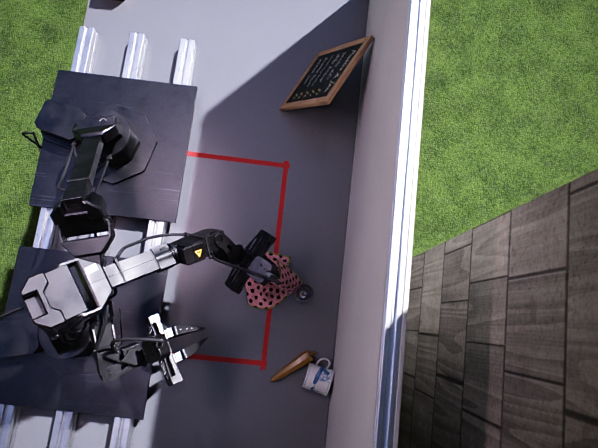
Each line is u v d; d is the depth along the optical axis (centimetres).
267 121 140.9
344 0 148.4
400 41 84.8
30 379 122.4
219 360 128.7
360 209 111.2
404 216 62.4
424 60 66.3
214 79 142.8
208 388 127.4
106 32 144.7
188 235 104.4
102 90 136.5
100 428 125.0
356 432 82.5
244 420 126.2
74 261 89.0
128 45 139.7
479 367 69.2
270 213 136.1
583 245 48.3
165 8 146.5
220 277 132.6
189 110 136.0
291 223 135.7
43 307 84.1
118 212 130.4
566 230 51.6
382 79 100.9
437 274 94.3
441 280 91.4
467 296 77.2
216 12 146.7
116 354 101.1
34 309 85.1
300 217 136.1
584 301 47.0
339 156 139.5
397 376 58.9
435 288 94.4
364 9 148.0
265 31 146.0
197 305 131.1
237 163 138.4
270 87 142.8
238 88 142.5
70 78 136.9
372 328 79.0
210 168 138.0
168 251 98.5
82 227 100.8
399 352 59.4
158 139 134.3
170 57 143.7
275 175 138.1
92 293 88.2
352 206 127.8
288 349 129.6
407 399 104.2
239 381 127.9
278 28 146.2
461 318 78.6
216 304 131.3
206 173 137.7
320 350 129.8
